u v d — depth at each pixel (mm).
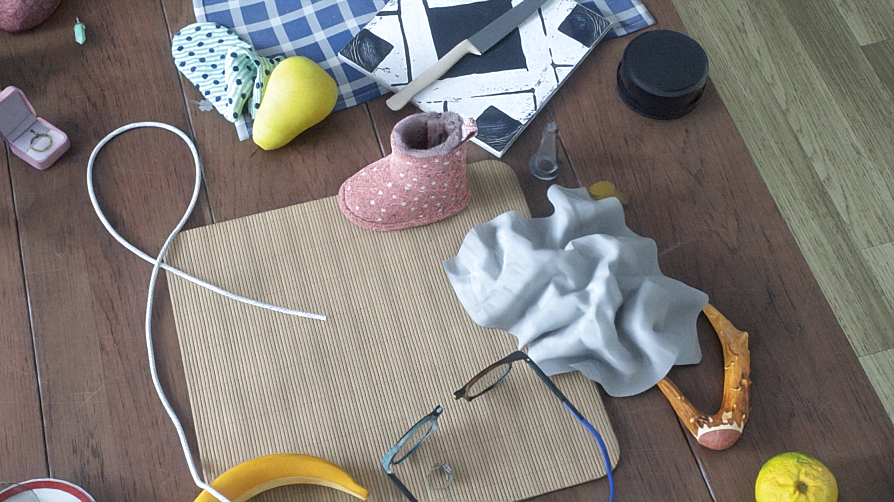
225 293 1041
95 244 1074
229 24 1205
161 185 1107
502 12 1205
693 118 1155
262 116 1103
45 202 1096
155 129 1139
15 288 1051
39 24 1202
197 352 1016
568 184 1115
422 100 1149
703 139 1143
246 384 1002
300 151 1129
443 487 956
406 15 1201
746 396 989
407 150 1003
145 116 1147
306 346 1021
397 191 1045
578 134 1144
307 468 938
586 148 1136
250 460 933
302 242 1073
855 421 1000
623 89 1155
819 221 1973
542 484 962
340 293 1047
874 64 2141
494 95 1154
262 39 1196
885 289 1911
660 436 990
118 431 985
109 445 979
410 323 1033
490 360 1016
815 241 1954
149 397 1000
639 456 980
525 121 1139
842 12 2202
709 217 1098
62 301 1045
